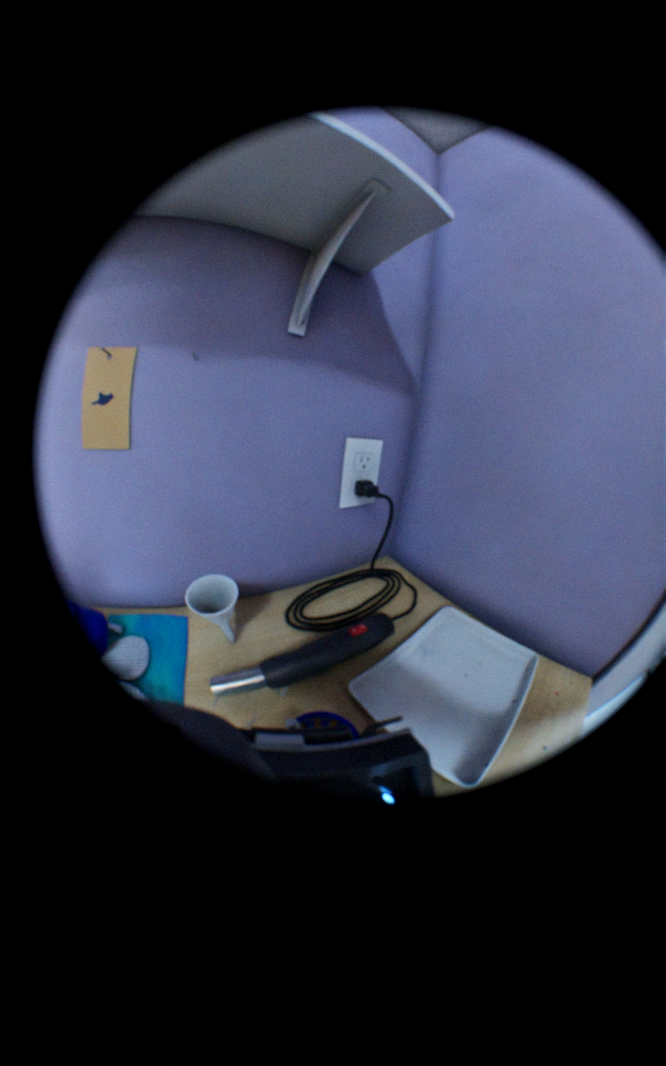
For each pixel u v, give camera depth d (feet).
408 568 1.271
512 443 0.799
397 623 0.776
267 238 0.472
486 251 0.757
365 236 0.520
